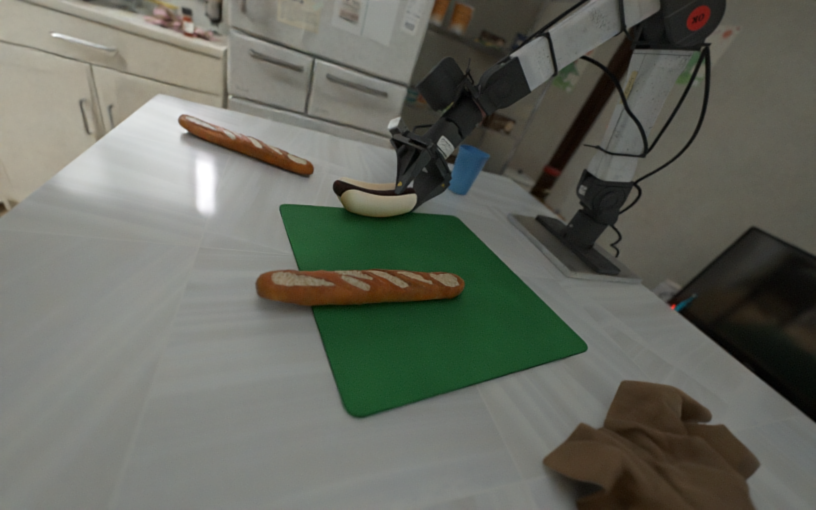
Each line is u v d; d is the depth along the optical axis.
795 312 1.148
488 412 0.288
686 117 1.694
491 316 0.397
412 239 0.493
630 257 1.892
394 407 0.260
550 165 2.422
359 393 0.259
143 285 0.282
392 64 1.127
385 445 0.236
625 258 1.918
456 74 0.502
